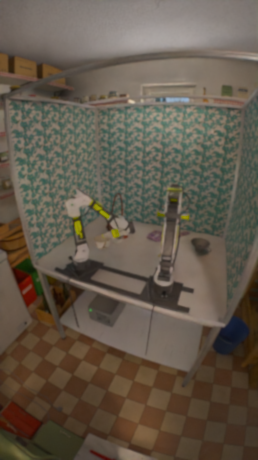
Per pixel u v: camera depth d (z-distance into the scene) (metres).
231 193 1.290
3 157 1.502
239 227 0.942
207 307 0.844
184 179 1.402
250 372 1.134
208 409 0.966
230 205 1.311
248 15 0.670
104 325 1.469
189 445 0.758
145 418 0.965
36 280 1.953
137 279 1.048
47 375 1.240
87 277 1.031
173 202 1.043
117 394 1.134
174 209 0.817
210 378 1.184
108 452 0.633
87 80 1.981
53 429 0.829
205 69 1.483
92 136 1.489
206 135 1.195
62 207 1.349
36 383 1.166
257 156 0.696
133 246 1.365
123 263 1.187
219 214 1.395
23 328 1.564
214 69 1.448
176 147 1.323
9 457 0.379
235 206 1.167
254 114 0.737
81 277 1.030
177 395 1.100
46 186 1.165
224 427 0.822
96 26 1.049
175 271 1.103
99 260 1.218
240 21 0.763
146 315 1.555
